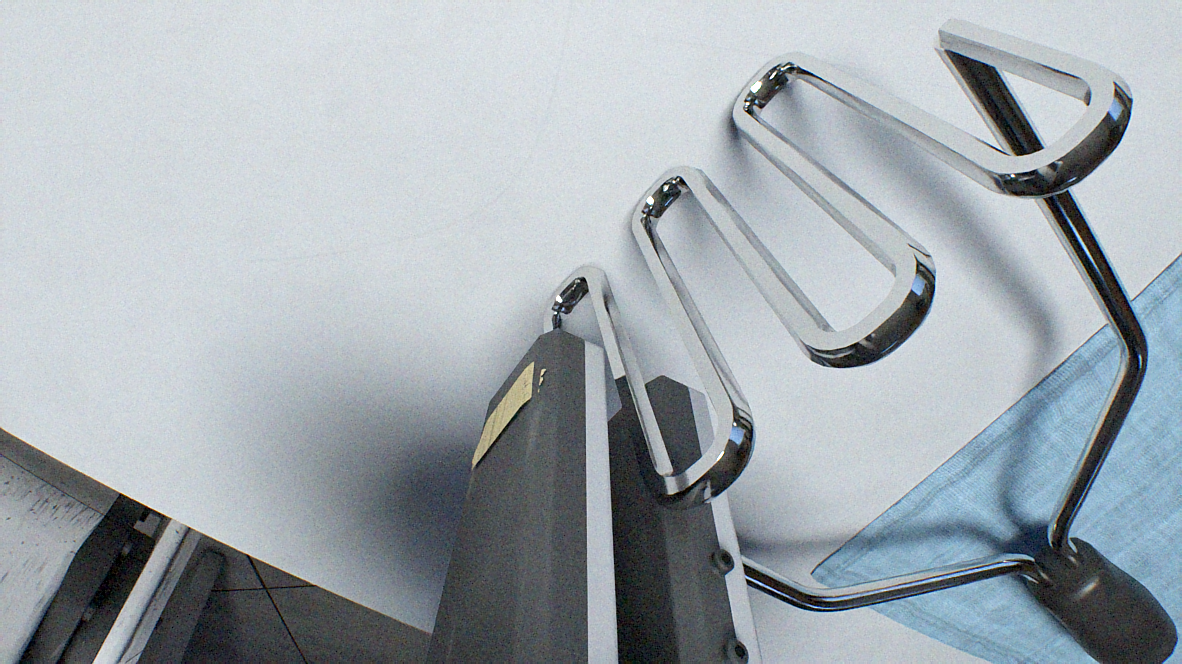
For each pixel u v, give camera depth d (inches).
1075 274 5.18
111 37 3.65
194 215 4.28
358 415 5.24
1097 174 4.72
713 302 4.99
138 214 4.23
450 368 5.08
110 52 3.69
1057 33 4.14
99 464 5.27
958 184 4.67
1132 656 6.83
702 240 4.72
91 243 4.29
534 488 2.57
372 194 4.33
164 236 4.33
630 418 3.21
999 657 8.25
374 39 3.84
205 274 4.50
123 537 10.80
